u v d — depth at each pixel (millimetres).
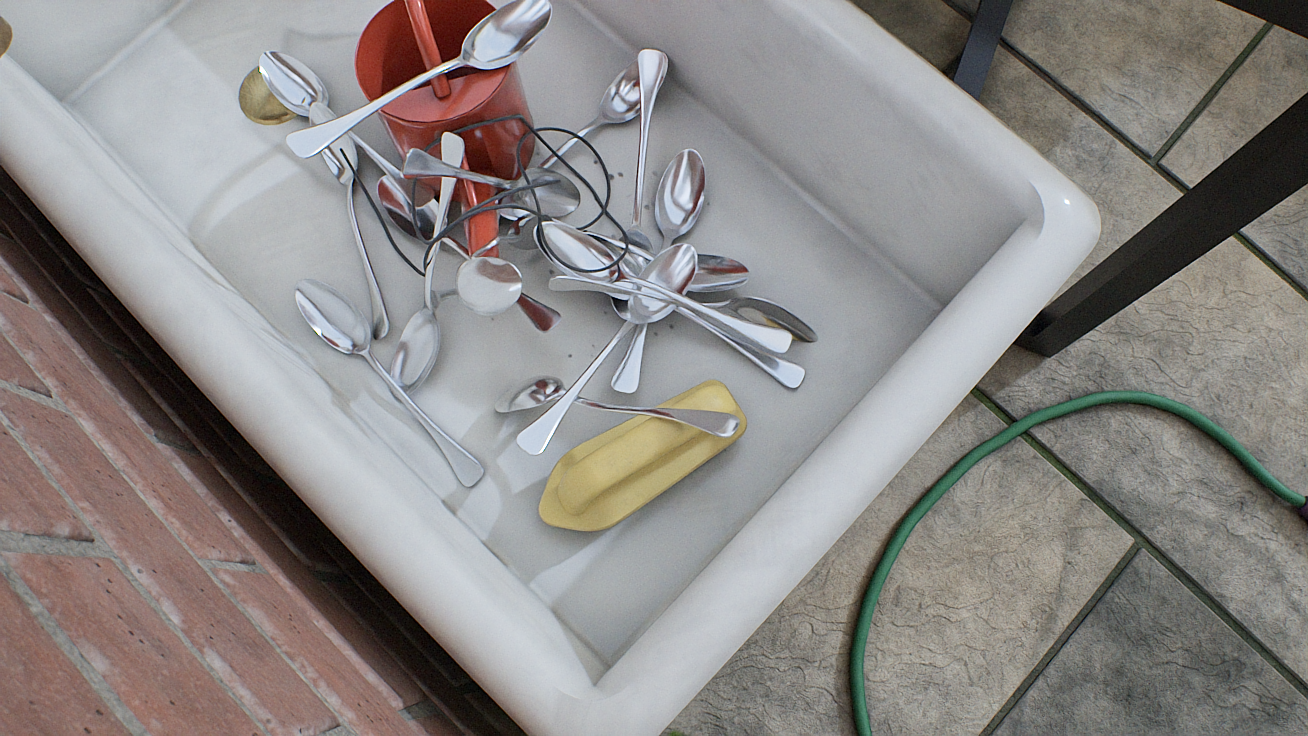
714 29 641
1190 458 1122
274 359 528
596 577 660
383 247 719
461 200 652
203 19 769
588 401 634
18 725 218
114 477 416
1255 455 1122
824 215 725
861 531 1100
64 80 734
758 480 676
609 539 666
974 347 507
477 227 590
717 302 679
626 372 673
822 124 633
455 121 609
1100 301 960
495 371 695
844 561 1092
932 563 1092
